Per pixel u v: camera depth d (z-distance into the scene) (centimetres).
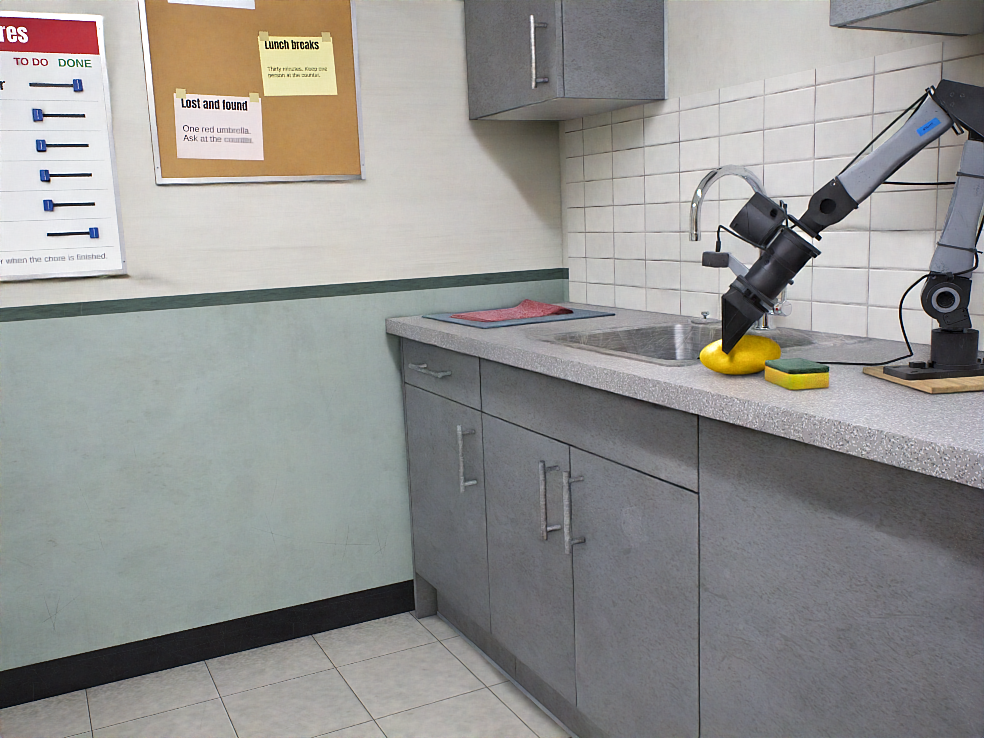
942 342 138.5
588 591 186.4
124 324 237.4
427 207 270.3
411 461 268.6
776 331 201.5
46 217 224.8
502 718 221.8
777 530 135.7
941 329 140.2
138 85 231.6
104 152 228.7
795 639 134.8
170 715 229.5
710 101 222.4
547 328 225.6
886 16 141.6
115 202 231.1
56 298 229.5
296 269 255.4
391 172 264.0
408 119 264.2
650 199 247.5
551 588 200.3
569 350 187.9
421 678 242.8
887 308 183.2
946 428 111.6
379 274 266.3
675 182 237.4
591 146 269.8
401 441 276.2
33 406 230.4
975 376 137.5
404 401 268.3
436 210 271.6
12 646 235.4
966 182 133.6
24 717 231.4
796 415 124.2
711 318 223.0
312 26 247.6
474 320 243.2
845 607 125.5
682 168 234.3
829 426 119.2
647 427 162.0
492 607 229.1
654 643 167.4
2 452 228.6
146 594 248.7
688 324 221.2
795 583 133.6
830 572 127.3
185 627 254.5
